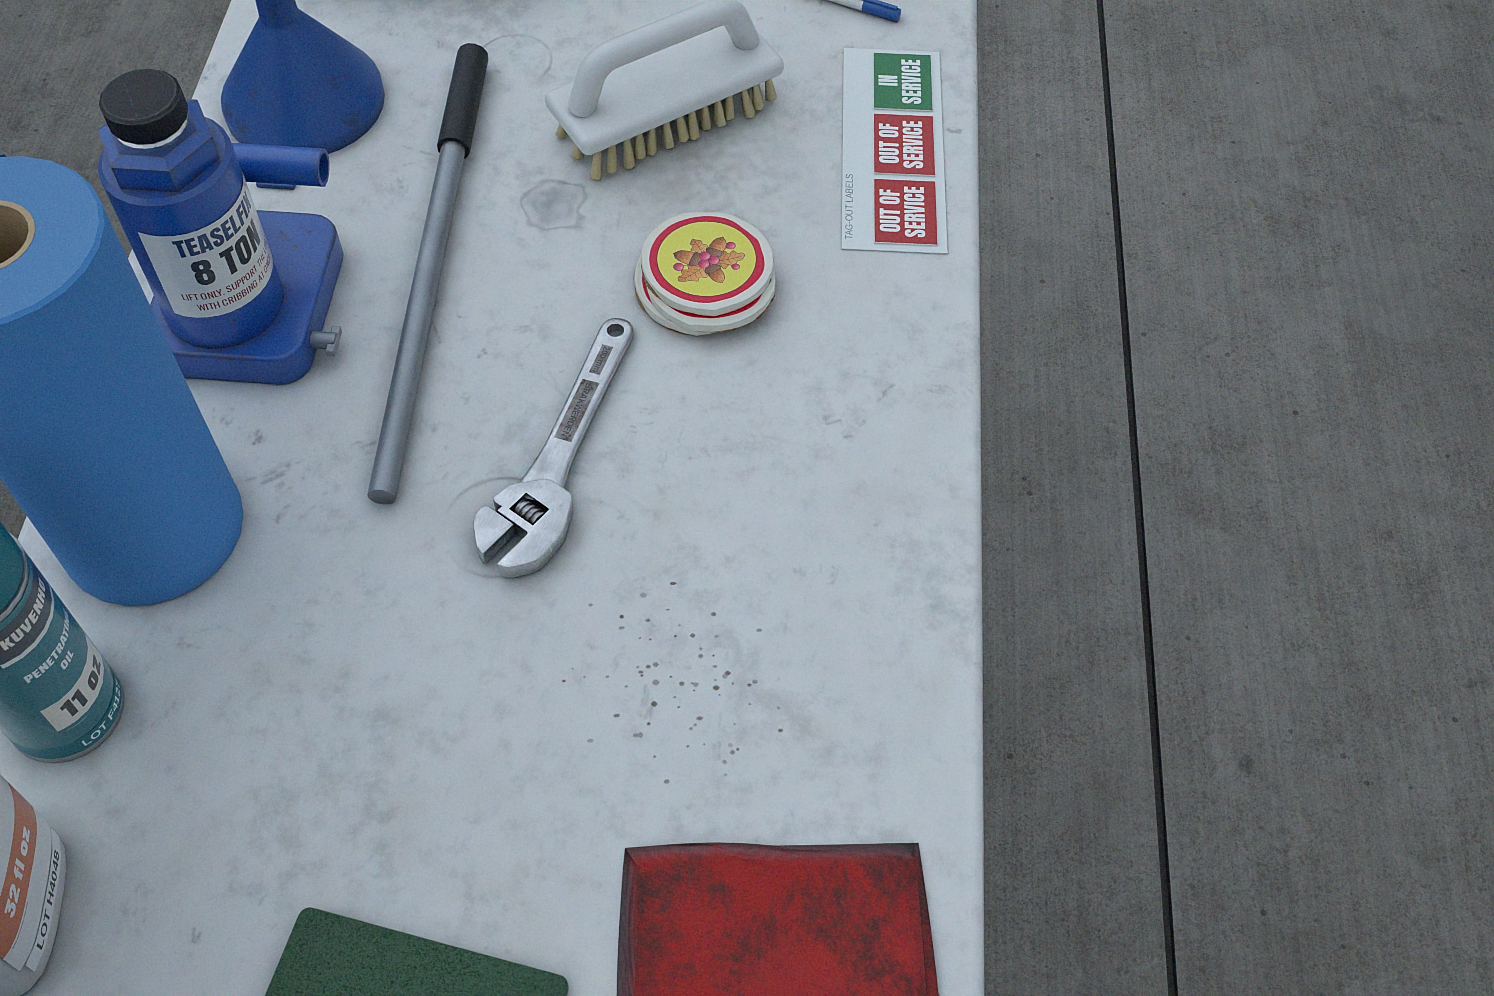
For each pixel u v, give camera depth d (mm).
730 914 806
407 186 1107
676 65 1115
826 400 1009
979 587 937
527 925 815
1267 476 1878
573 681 894
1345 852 1616
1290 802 1646
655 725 880
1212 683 1722
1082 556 1810
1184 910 1579
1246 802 1645
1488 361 1984
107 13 2301
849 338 1038
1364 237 2099
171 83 861
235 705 882
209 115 1143
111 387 768
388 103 1153
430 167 1118
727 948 794
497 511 940
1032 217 2106
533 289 1056
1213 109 2231
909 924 814
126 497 829
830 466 980
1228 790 1652
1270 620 1768
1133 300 2028
